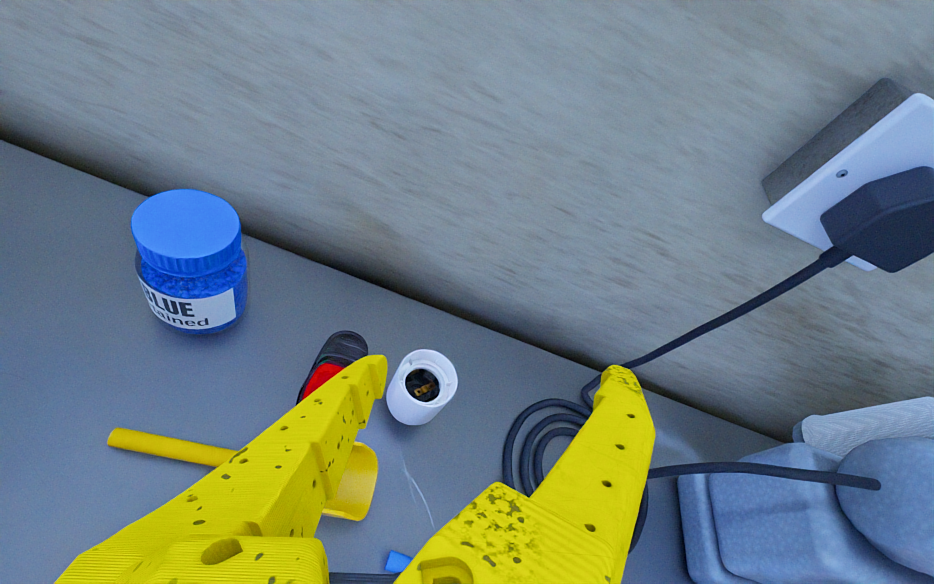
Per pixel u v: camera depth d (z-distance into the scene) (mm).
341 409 97
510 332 468
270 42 277
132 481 266
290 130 325
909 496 251
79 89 333
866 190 229
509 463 353
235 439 299
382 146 321
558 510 67
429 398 319
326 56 277
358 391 104
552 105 274
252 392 320
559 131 286
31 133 378
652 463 412
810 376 428
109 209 360
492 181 326
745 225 313
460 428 363
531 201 333
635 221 328
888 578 271
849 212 234
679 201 308
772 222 262
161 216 267
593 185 312
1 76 338
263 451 83
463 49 259
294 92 301
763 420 505
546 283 399
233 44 283
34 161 360
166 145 359
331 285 396
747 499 332
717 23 225
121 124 352
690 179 294
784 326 383
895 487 258
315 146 332
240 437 301
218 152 355
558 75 260
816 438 372
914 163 221
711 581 340
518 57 256
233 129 334
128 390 292
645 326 418
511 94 273
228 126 333
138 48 298
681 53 239
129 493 263
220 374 319
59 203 348
